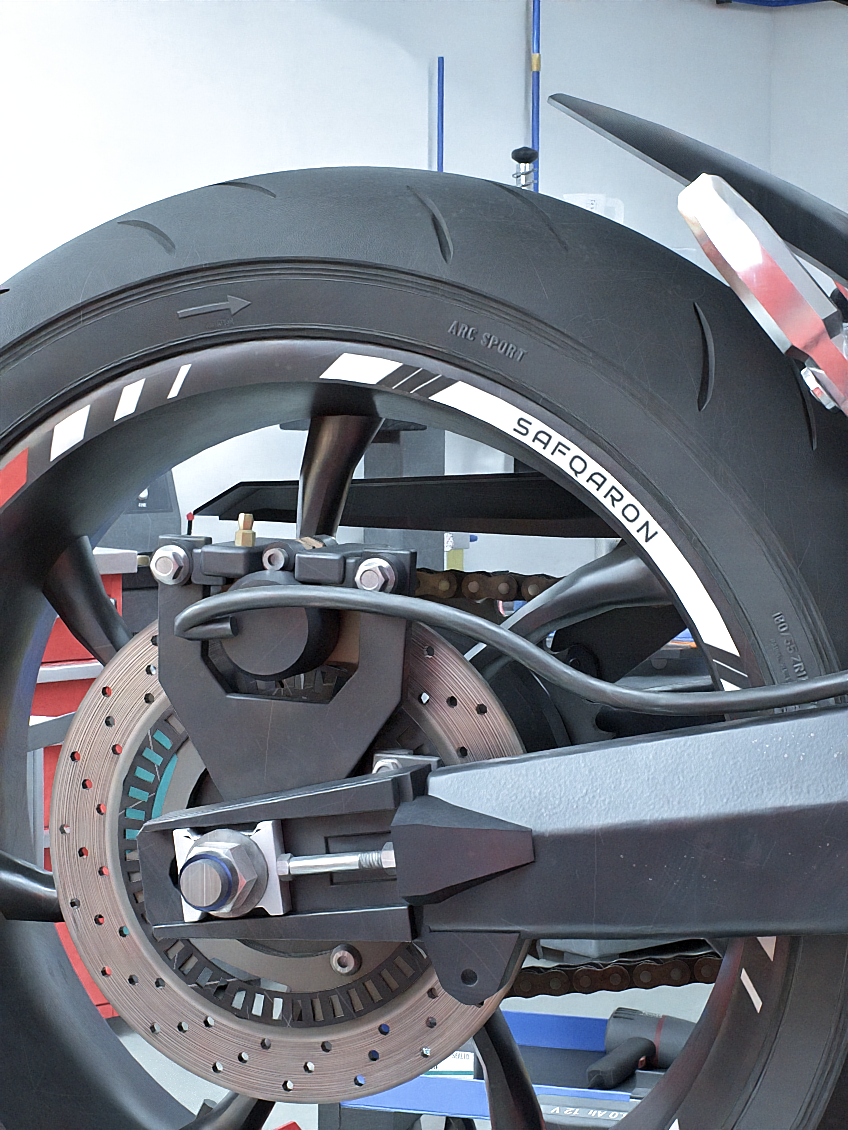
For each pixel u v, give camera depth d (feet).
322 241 3.969
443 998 3.972
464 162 20.273
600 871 3.660
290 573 3.897
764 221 3.496
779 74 22.486
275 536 19.256
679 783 3.633
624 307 3.879
